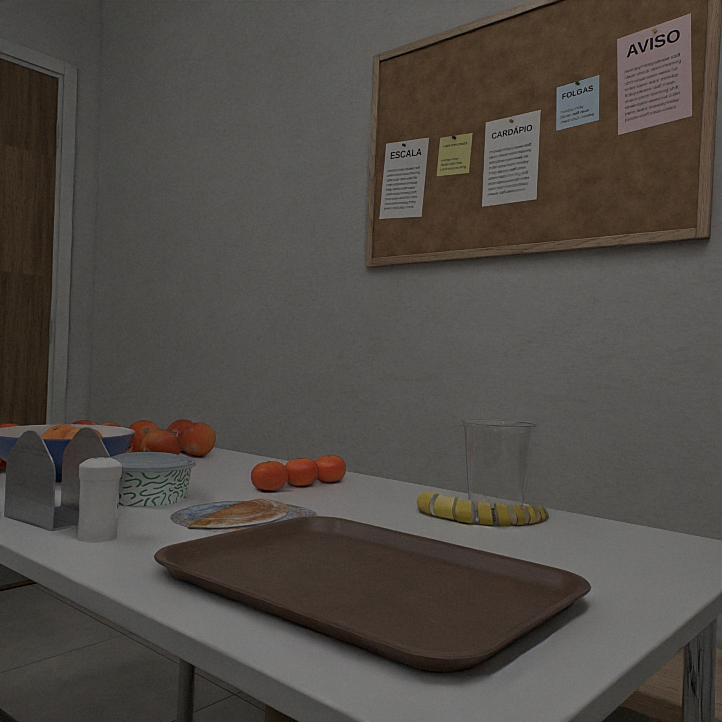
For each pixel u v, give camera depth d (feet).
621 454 4.928
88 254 9.926
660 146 4.769
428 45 6.079
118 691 6.576
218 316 8.042
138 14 9.343
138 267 9.204
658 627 2.112
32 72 9.282
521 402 5.452
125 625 2.126
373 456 6.438
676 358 4.703
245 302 7.726
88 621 8.238
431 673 1.727
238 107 7.895
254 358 7.599
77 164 9.773
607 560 2.830
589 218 5.082
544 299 5.347
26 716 6.093
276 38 7.493
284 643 1.872
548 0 5.323
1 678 6.772
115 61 9.715
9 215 9.103
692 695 3.074
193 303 8.372
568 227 5.187
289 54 7.350
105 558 2.583
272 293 7.431
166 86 8.868
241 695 6.574
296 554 2.684
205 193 8.269
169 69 8.831
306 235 7.109
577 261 5.181
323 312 6.918
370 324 6.506
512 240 5.492
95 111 9.953
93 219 9.969
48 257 9.495
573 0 5.218
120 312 9.474
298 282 7.169
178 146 8.662
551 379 5.291
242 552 2.683
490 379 5.641
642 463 4.832
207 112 8.281
